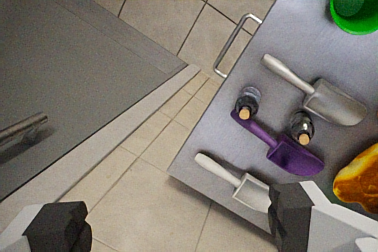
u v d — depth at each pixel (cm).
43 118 57.9
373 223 8.2
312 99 56.2
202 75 144.3
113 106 84.3
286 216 9.0
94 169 63.2
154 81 110.7
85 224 9.6
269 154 58.0
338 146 60.3
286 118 58.7
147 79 108.7
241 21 60.7
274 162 58.9
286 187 10.0
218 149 62.5
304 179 63.9
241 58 54.7
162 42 143.1
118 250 52.8
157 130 87.5
